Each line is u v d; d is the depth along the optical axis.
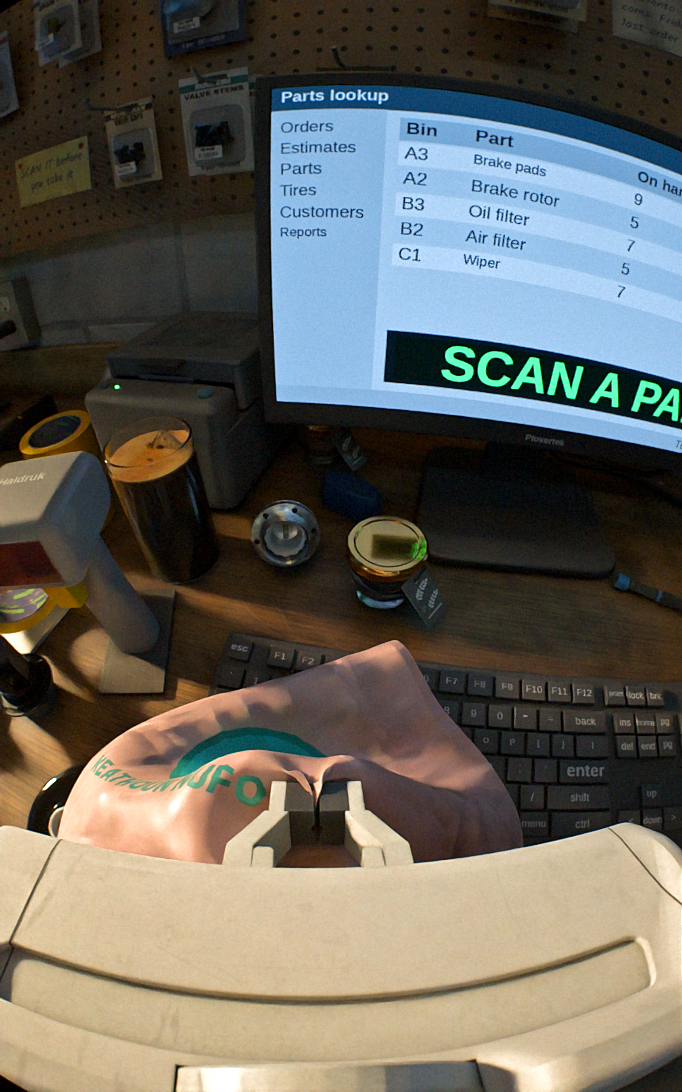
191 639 0.349
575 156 0.210
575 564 0.399
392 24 0.234
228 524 0.443
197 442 0.389
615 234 0.243
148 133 0.327
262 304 0.317
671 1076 0.349
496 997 0.056
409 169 0.238
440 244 0.273
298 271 0.297
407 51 0.257
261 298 0.314
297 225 0.273
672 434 0.342
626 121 0.181
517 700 0.299
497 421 0.364
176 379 0.399
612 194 0.223
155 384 0.394
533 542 0.418
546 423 0.358
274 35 0.253
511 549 0.411
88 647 0.336
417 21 0.227
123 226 0.443
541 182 0.229
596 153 0.205
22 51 0.223
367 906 0.082
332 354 0.341
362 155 0.234
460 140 0.218
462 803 0.192
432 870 0.093
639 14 0.151
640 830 0.095
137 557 0.408
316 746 0.259
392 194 0.252
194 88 0.265
